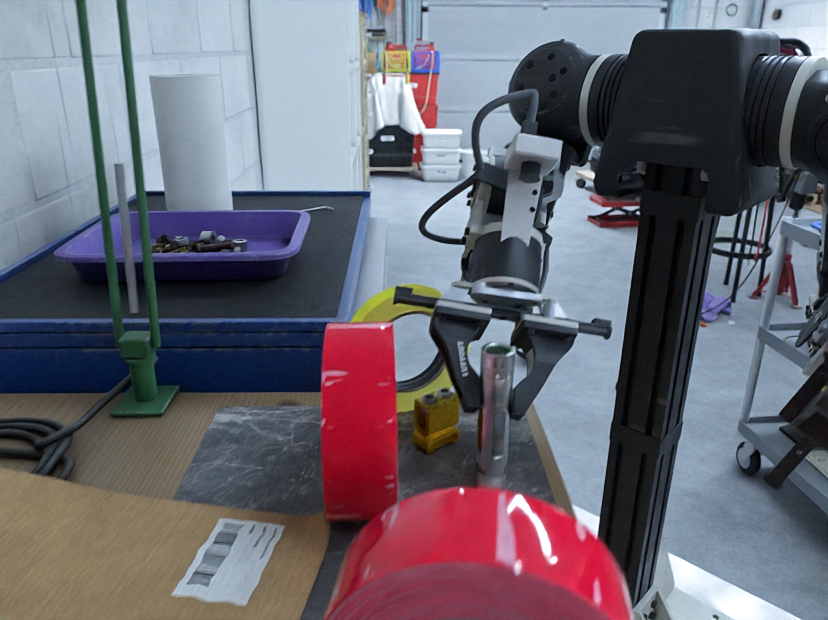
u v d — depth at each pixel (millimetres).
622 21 7016
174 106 1062
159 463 566
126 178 1357
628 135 668
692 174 673
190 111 1068
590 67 704
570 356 2845
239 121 2325
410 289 533
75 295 793
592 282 3733
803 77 571
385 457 425
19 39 974
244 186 2394
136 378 642
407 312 606
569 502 519
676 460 2135
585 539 292
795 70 579
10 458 572
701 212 673
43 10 1041
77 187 1151
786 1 6560
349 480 428
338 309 765
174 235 1018
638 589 859
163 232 1016
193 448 587
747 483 2024
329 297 790
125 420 630
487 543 268
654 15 6999
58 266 896
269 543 468
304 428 616
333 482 429
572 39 7073
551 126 731
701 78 606
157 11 1530
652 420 779
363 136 3787
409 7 6886
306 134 2622
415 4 6877
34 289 812
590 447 2203
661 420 760
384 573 268
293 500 519
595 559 285
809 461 1869
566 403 2472
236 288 818
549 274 3861
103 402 626
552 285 3684
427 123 6856
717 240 3616
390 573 266
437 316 515
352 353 444
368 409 425
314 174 2680
